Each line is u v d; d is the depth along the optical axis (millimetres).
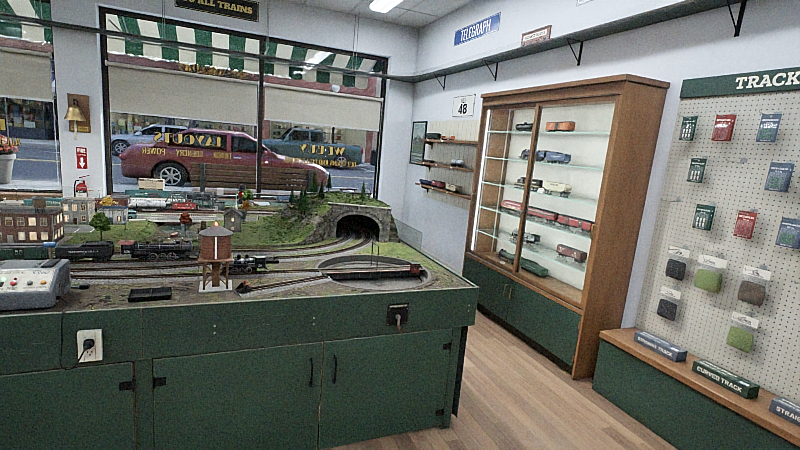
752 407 1998
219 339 1710
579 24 3376
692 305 2514
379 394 2060
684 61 2604
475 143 4441
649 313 2765
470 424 2343
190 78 5277
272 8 5370
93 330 1522
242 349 1761
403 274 2373
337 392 1968
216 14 5149
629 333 2742
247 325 1743
